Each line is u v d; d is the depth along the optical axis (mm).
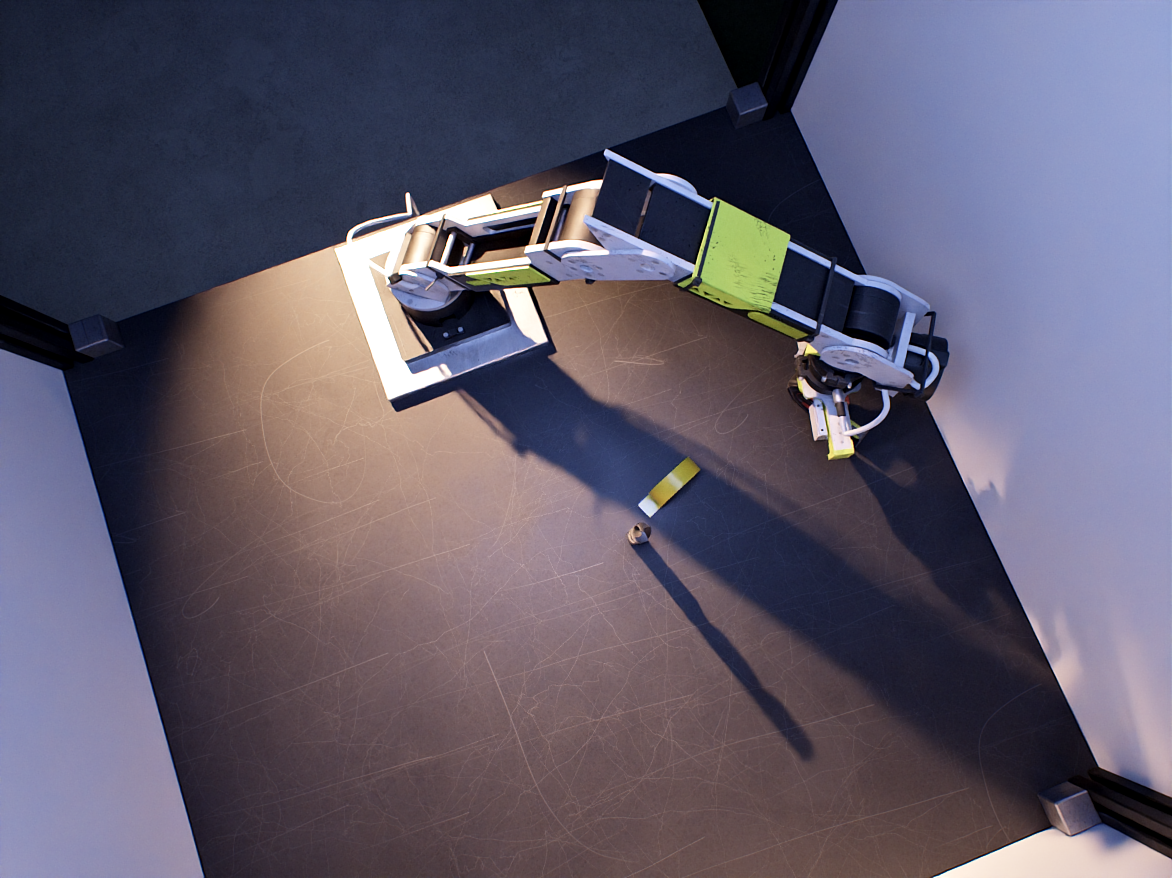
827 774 888
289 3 1899
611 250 595
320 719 894
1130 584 717
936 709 900
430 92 1863
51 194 1813
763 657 908
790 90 971
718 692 902
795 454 948
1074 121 583
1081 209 607
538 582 921
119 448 945
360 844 873
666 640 911
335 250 974
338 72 1870
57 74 1864
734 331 974
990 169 691
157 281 1780
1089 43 546
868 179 897
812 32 869
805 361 797
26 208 1807
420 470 943
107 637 855
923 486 943
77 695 779
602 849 873
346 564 923
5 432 820
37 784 692
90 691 798
